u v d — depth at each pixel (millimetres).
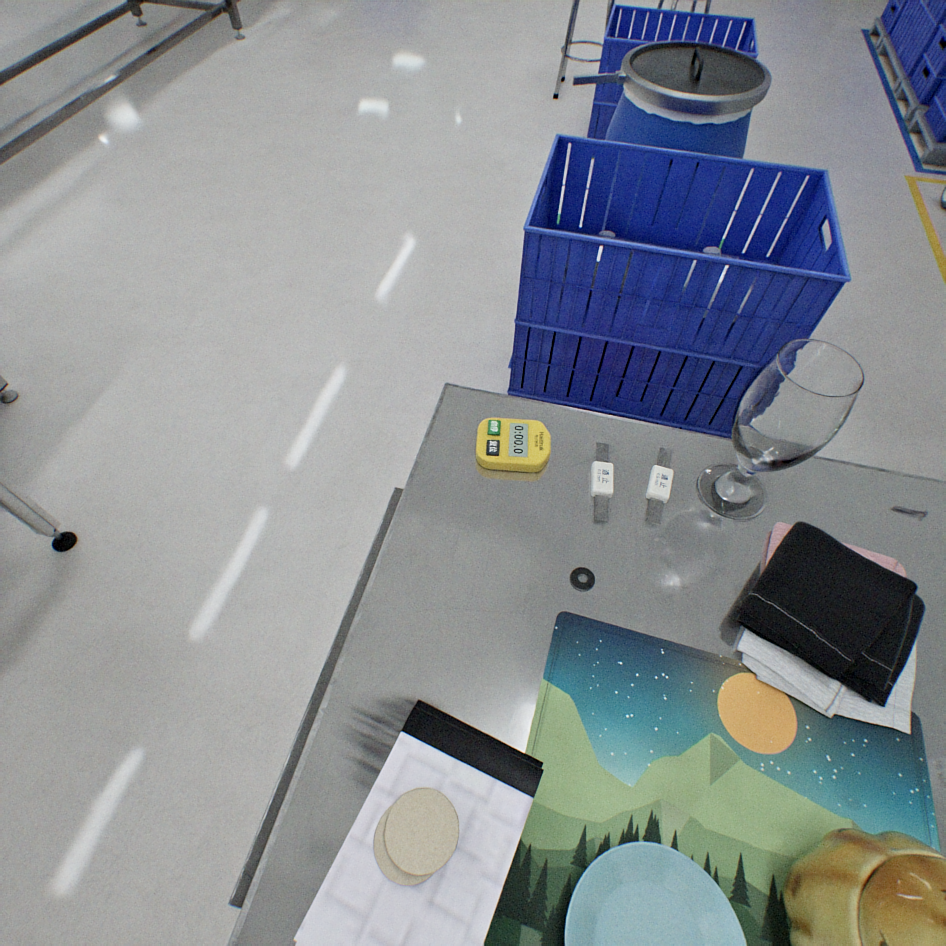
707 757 447
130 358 1817
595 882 389
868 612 481
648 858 396
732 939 370
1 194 2344
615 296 1157
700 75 1434
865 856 344
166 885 1042
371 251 2169
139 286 2024
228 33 3387
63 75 3003
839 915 329
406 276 2084
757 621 487
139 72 3048
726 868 405
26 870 1052
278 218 2286
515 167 2555
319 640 1306
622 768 441
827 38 3520
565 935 366
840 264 1043
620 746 450
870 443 1672
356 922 371
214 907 1024
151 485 1541
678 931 381
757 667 483
